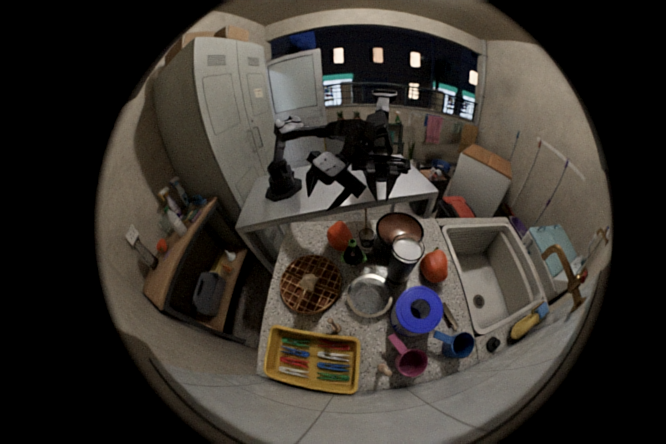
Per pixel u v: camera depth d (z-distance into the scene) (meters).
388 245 0.427
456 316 0.326
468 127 1.821
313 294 0.384
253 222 0.629
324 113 2.037
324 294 0.386
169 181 0.580
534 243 0.534
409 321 0.271
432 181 1.442
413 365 0.257
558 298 0.297
